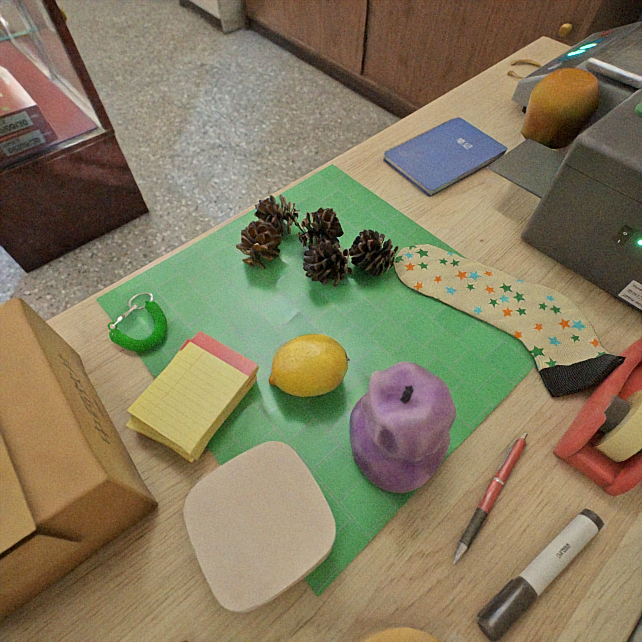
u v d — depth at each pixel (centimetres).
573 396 43.6
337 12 199.5
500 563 35.5
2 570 26.7
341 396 43.2
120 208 162.8
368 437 36.7
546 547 35.4
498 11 149.2
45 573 31.7
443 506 37.8
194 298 49.9
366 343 46.7
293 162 190.1
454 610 33.8
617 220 44.5
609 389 39.8
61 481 28.4
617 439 35.7
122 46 244.8
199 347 42.8
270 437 40.9
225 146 196.2
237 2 247.0
